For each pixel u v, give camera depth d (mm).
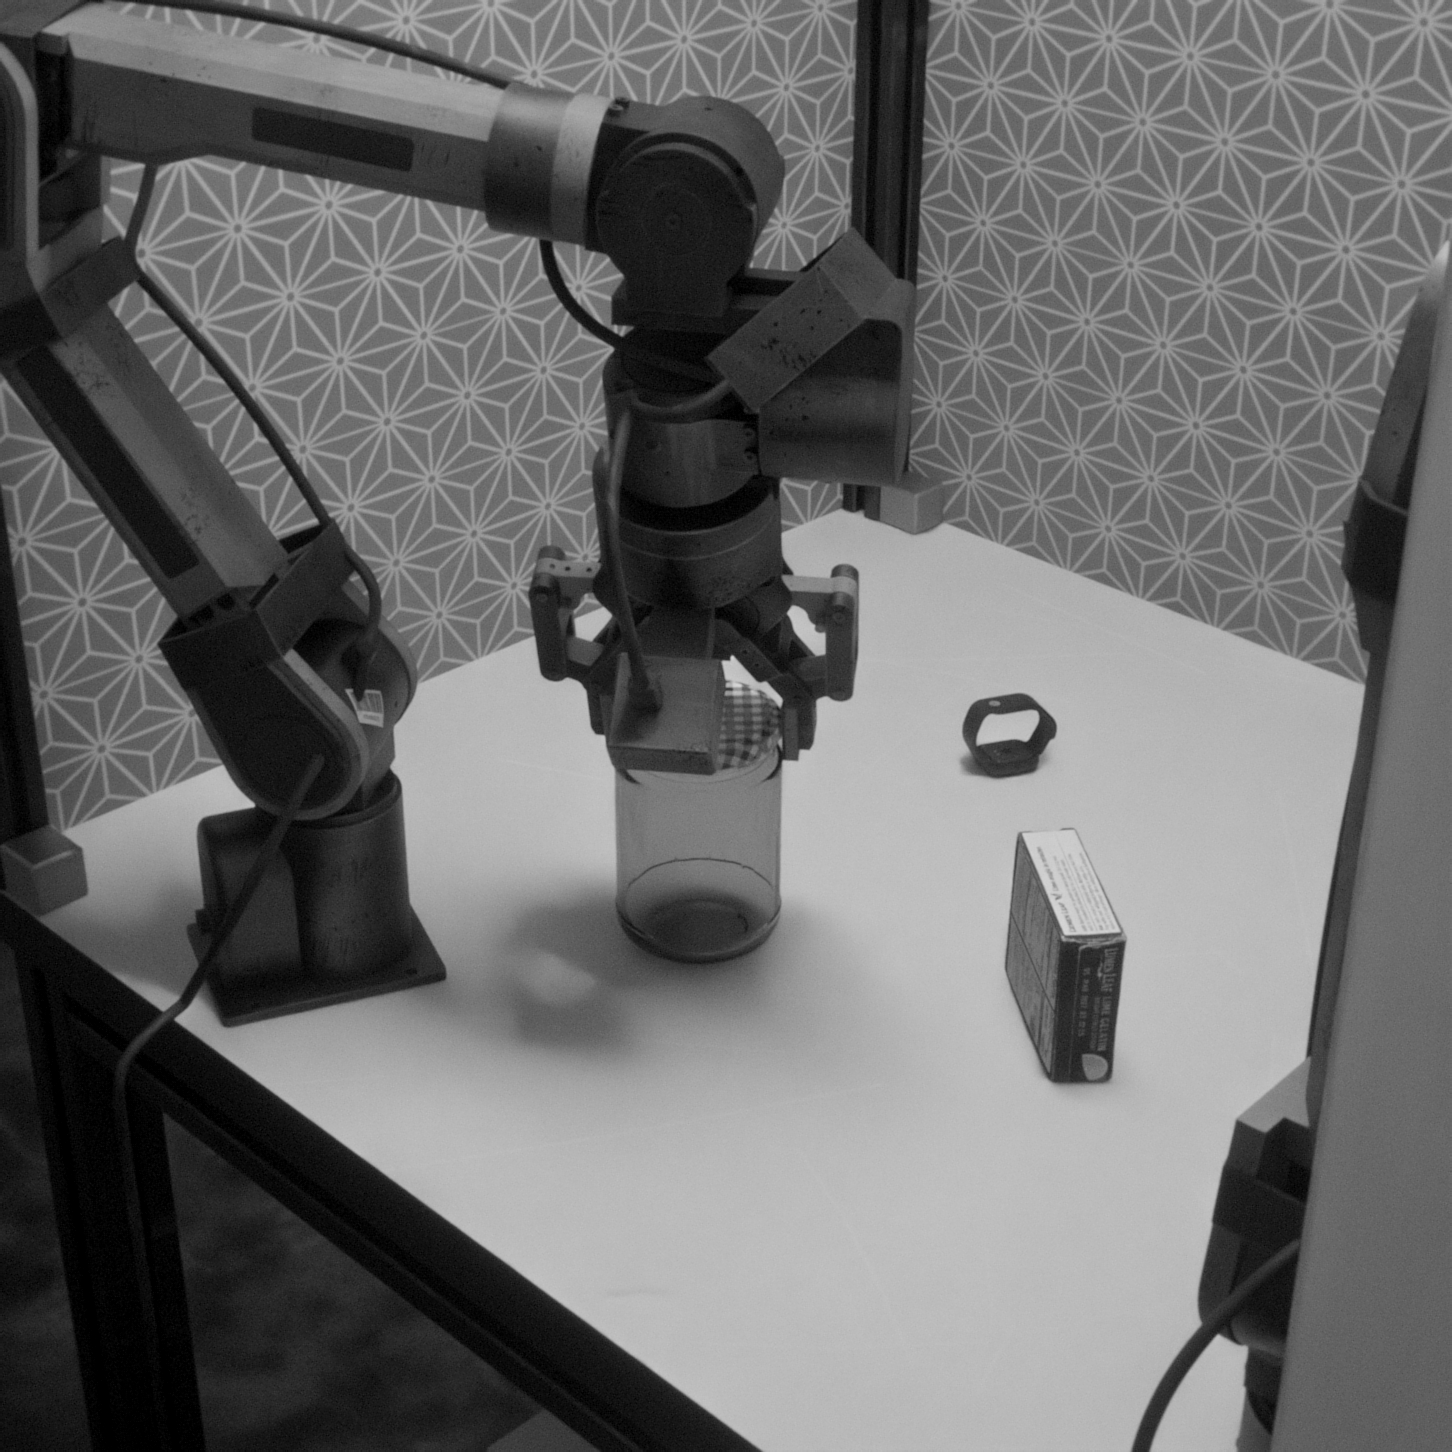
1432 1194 449
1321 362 1311
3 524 1104
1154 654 1393
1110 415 1425
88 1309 1310
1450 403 392
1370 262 1270
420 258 1258
